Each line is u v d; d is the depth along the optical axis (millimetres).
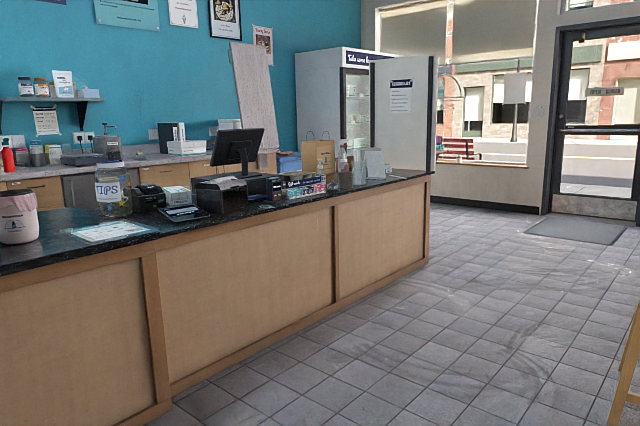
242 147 2816
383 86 3977
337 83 5370
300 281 2706
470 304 3031
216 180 2279
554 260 3861
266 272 2486
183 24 4559
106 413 1809
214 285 2232
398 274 3525
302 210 2614
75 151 3941
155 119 4480
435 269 3714
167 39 4471
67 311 1649
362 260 3167
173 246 2012
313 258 2769
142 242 1782
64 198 3378
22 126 3643
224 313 2301
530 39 5325
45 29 3680
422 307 3001
